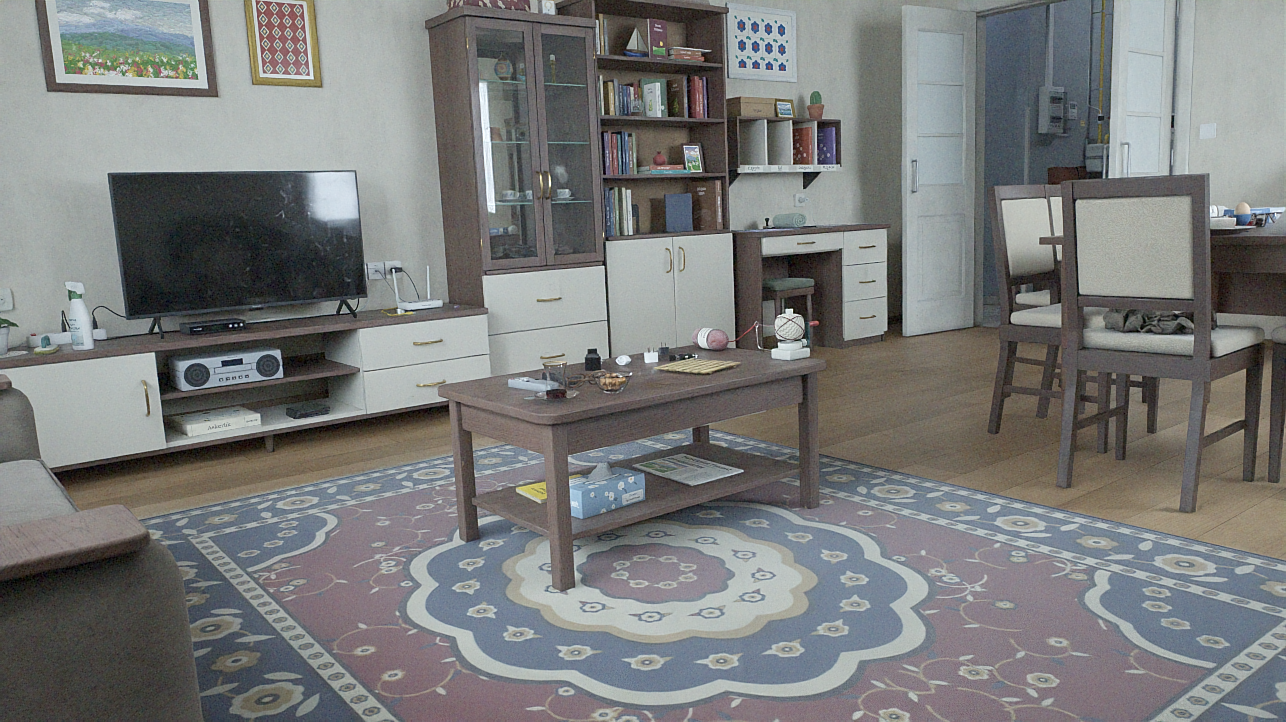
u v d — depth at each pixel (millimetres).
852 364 5400
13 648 954
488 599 2303
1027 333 3506
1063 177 7551
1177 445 3411
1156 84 5377
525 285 4629
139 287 3703
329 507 3102
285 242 4029
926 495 2956
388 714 1785
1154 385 3559
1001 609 2122
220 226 3864
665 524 2792
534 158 4593
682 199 5435
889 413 4123
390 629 2157
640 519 2497
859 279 5983
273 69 4185
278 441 4102
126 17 3820
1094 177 8282
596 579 2398
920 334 6470
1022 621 2058
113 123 3834
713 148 5513
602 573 2435
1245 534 2517
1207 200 2562
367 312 4412
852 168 6619
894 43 6769
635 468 2941
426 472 3480
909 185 6203
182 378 3648
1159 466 3164
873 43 6630
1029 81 7516
